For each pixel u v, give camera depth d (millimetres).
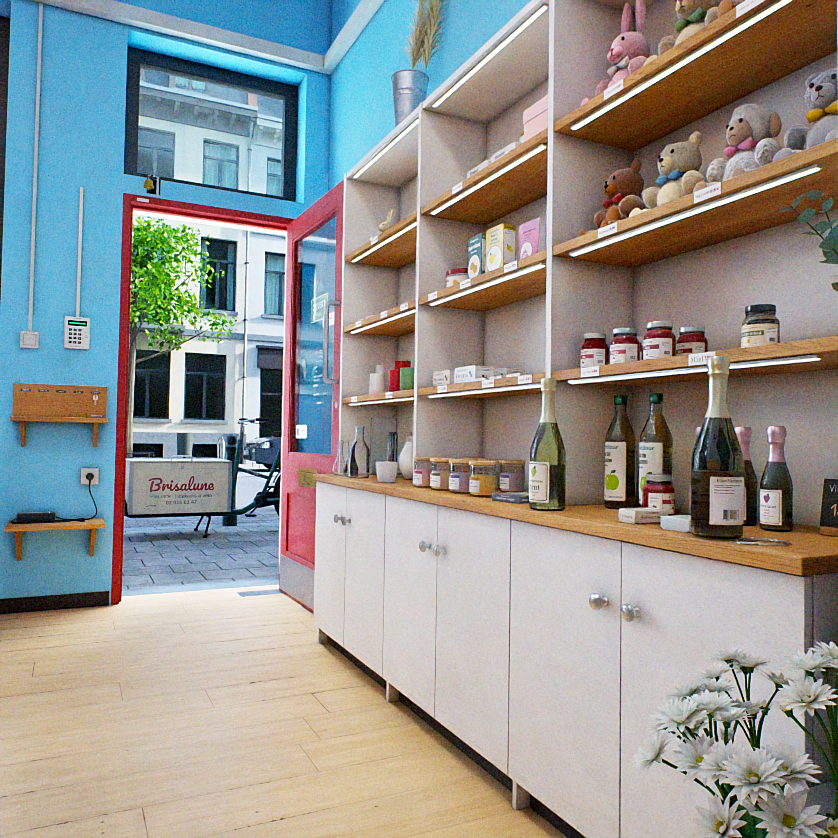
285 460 4128
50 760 1972
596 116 1722
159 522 7337
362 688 2576
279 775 1906
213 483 6294
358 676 2704
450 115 2588
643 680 1348
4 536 3558
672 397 1799
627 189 1758
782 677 793
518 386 1968
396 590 2363
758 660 812
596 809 1455
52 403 3653
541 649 1638
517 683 1720
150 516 6303
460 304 2502
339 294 3455
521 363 2408
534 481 1685
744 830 666
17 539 3438
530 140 1926
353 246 3244
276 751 2050
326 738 2144
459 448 2575
